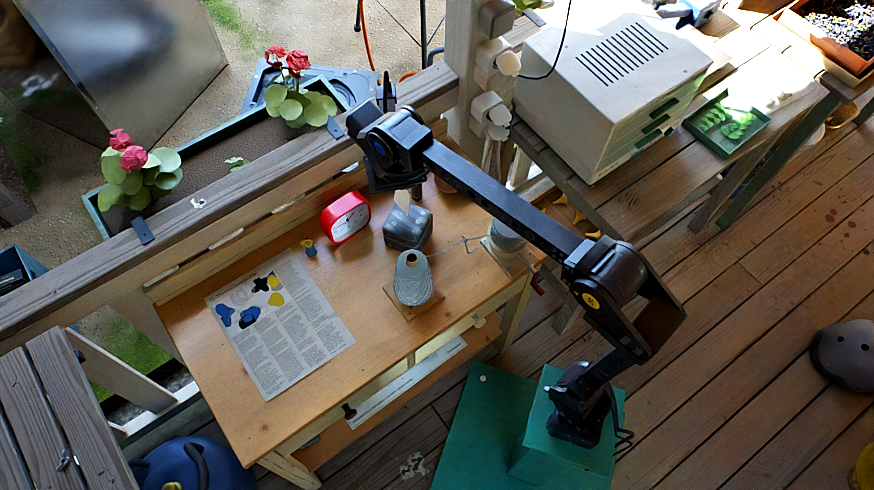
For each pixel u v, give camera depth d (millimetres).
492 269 1354
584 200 1411
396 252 1369
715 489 1826
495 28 1204
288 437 1185
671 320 763
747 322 2074
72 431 1006
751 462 1863
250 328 1281
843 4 1681
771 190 2323
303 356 1255
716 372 1992
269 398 1212
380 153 936
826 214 2278
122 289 1218
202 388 1222
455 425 1887
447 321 1296
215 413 1199
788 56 1635
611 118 1219
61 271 1149
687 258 2183
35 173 2306
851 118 2351
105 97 2054
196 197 1229
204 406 1915
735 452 1876
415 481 1823
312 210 1387
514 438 1872
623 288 739
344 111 1422
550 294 2110
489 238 1320
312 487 1746
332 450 1690
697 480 1837
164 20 2148
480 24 1220
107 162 1178
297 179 1302
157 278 2114
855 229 2250
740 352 2024
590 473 1828
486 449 1856
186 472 1548
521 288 1497
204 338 1270
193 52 2348
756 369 1998
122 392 1542
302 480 1598
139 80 2159
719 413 1930
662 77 1272
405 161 913
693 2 1596
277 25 2682
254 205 1278
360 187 1440
